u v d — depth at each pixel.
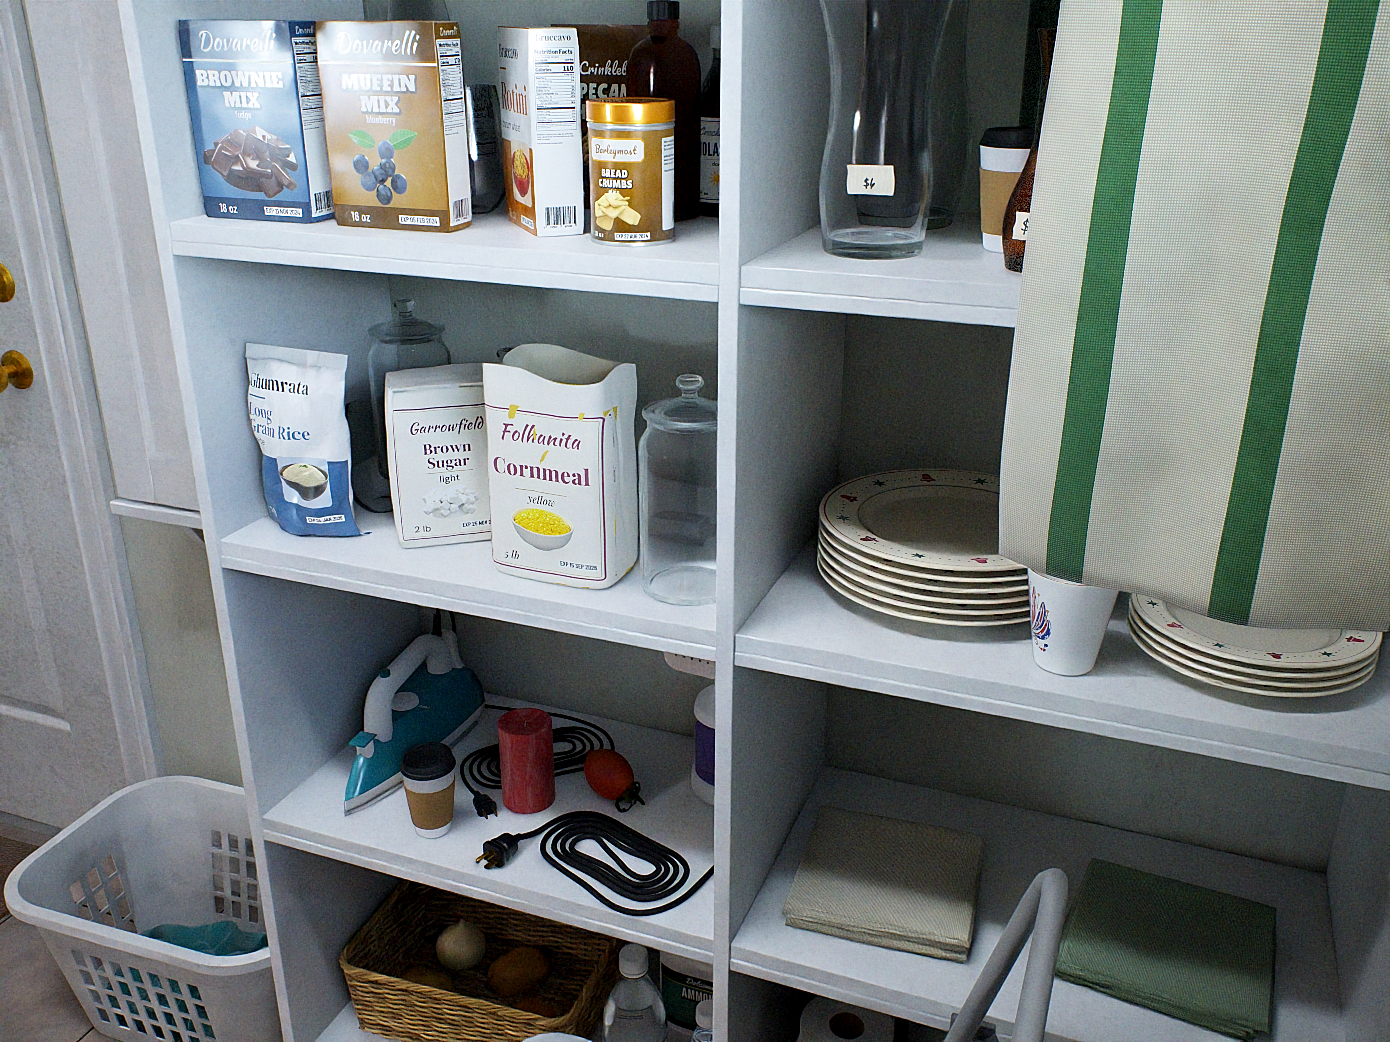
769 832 1.458
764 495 1.251
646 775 1.665
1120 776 1.537
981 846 1.479
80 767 2.304
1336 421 0.682
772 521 1.290
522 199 1.242
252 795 1.567
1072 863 1.494
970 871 1.443
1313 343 0.670
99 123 1.616
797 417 1.323
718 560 1.195
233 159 1.292
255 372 1.411
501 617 1.321
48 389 1.973
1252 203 0.666
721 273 1.092
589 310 1.582
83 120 1.614
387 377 1.393
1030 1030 0.895
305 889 1.690
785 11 1.105
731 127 1.043
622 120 1.126
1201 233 0.683
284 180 1.282
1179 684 1.132
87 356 1.929
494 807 1.584
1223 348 0.699
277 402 1.393
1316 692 1.077
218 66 1.260
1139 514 0.749
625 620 1.265
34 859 1.901
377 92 1.210
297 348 1.519
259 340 1.454
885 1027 1.480
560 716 1.797
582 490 1.268
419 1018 1.717
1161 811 1.533
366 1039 1.765
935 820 1.573
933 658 1.177
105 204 1.652
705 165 1.313
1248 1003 1.257
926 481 1.391
